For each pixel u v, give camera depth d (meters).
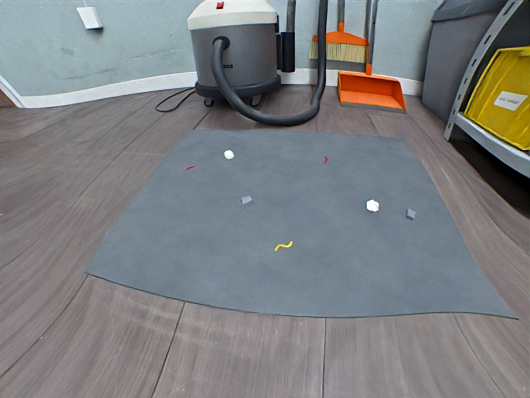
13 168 0.614
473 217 0.379
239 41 0.657
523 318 0.239
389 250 0.341
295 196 0.451
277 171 0.517
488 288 0.264
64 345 0.233
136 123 0.810
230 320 0.273
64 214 0.431
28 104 1.319
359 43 0.879
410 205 0.416
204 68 0.737
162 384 0.204
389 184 0.468
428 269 0.303
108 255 0.346
